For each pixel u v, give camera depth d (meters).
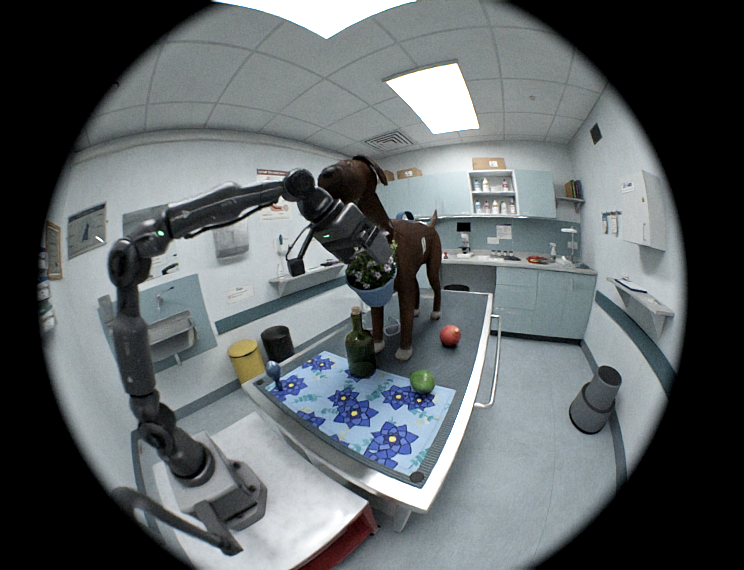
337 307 2.753
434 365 0.556
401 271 0.517
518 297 1.793
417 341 0.705
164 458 0.152
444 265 2.775
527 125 1.171
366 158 0.388
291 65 0.669
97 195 0.377
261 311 1.832
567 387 0.987
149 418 0.156
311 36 0.436
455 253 2.640
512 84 0.655
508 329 1.935
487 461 0.752
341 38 0.489
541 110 0.804
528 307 1.739
